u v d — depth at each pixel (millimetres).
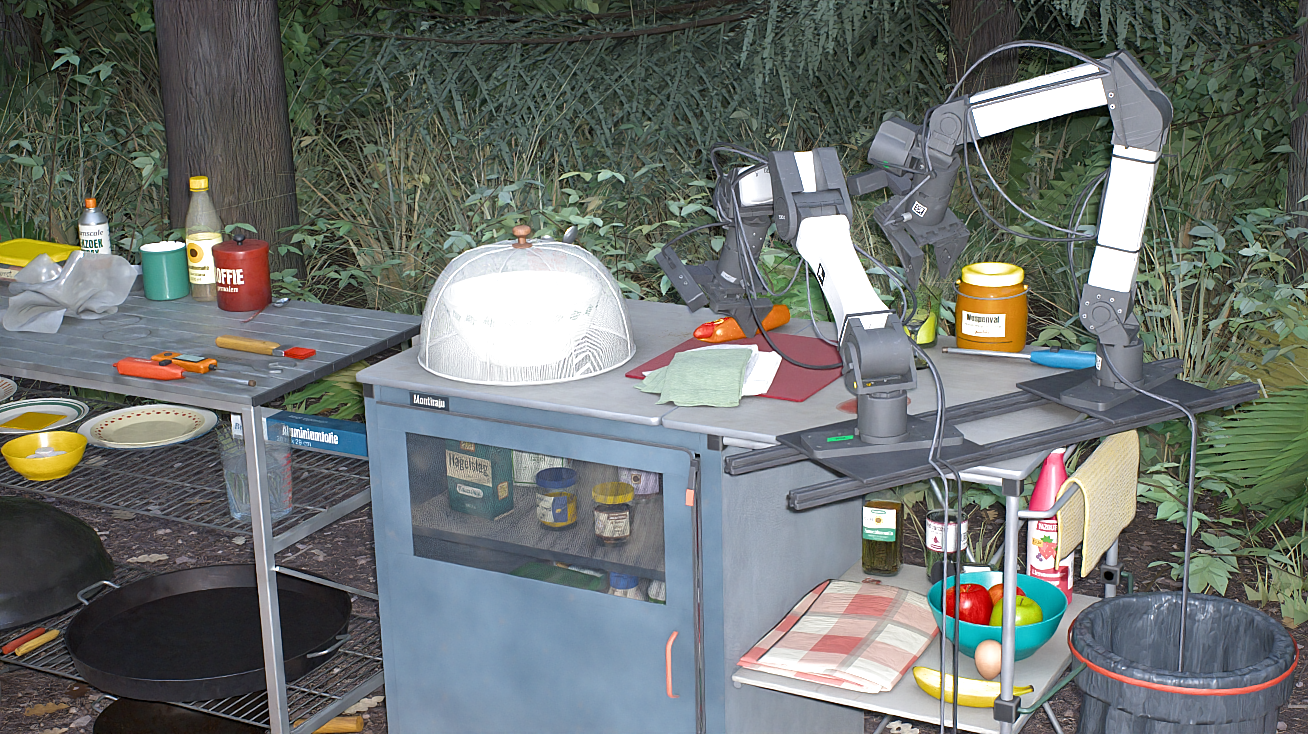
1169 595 2830
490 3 10010
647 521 2754
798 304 5147
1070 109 2577
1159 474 4553
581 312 2918
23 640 3416
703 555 2729
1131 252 2595
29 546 3562
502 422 2826
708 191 6135
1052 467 2921
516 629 2918
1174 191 6151
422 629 3008
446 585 2962
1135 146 2535
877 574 3111
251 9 5491
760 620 2865
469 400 2852
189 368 3020
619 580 2805
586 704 2895
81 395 5481
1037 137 6976
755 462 2482
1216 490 4271
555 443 2793
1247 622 2770
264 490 2959
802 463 2935
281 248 5489
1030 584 2899
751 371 2813
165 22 5501
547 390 2826
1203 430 4670
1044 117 2596
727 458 2470
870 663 2763
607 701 2874
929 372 2863
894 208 2687
